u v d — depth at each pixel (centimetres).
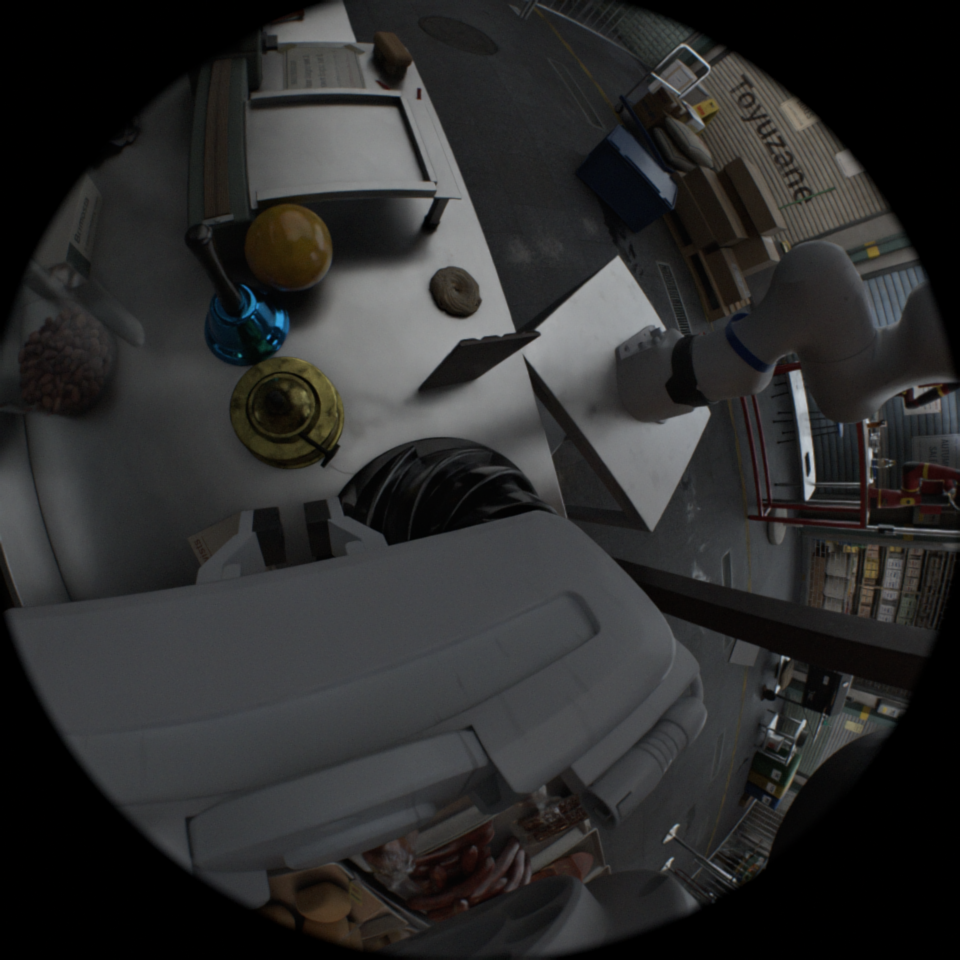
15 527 12.3
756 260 179.0
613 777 5.2
